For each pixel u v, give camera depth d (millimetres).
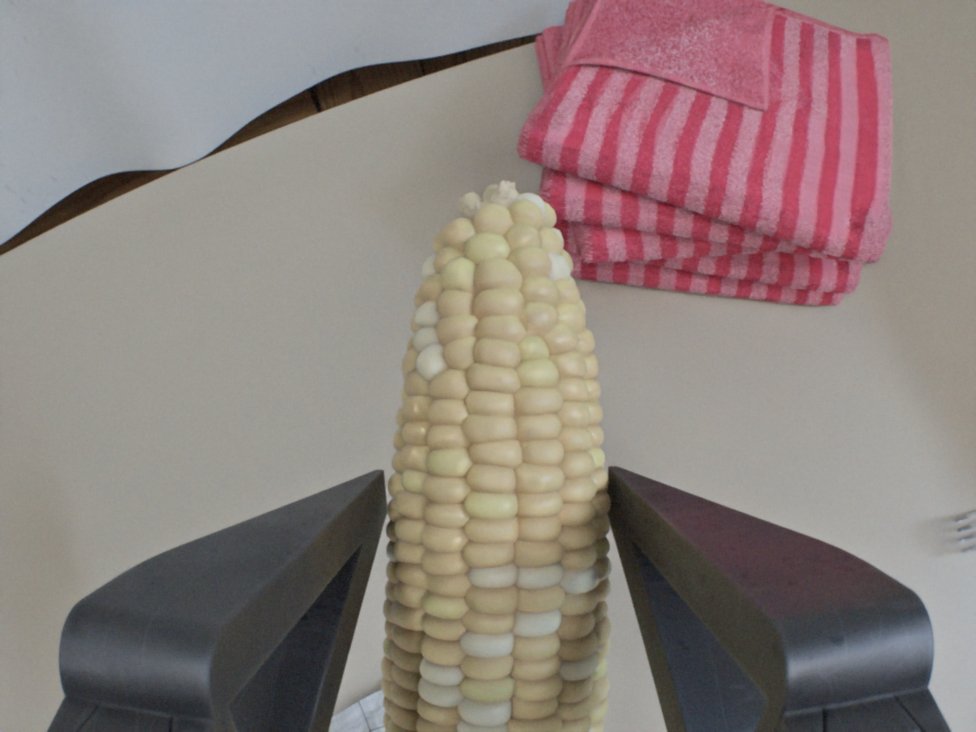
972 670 346
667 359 436
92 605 73
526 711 120
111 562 410
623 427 422
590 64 402
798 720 65
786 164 362
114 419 446
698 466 410
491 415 123
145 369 457
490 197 141
